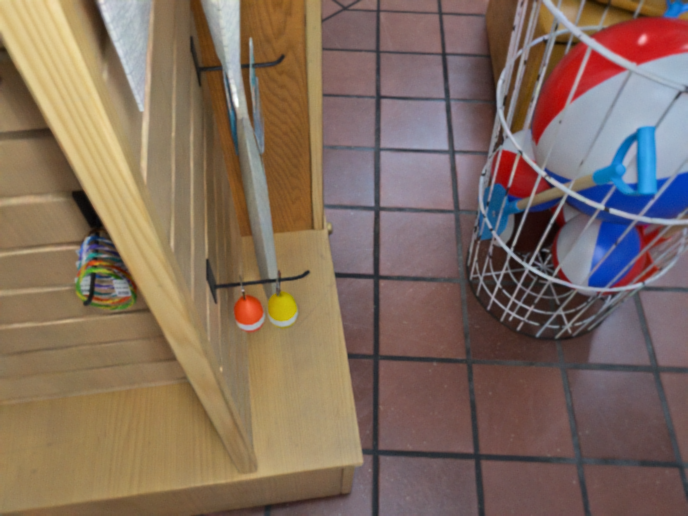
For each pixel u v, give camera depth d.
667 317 1.357
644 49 0.832
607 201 0.903
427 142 1.631
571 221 1.126
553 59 1.338
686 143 0.813
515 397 1.247
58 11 0.226
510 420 1.220
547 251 1.404
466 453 1.184
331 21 1.904
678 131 0.809
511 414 1.227
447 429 1.207
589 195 0.914
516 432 1.207
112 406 0.912
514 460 1.179
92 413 0.905
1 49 0.414
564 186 0.908
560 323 1.343
